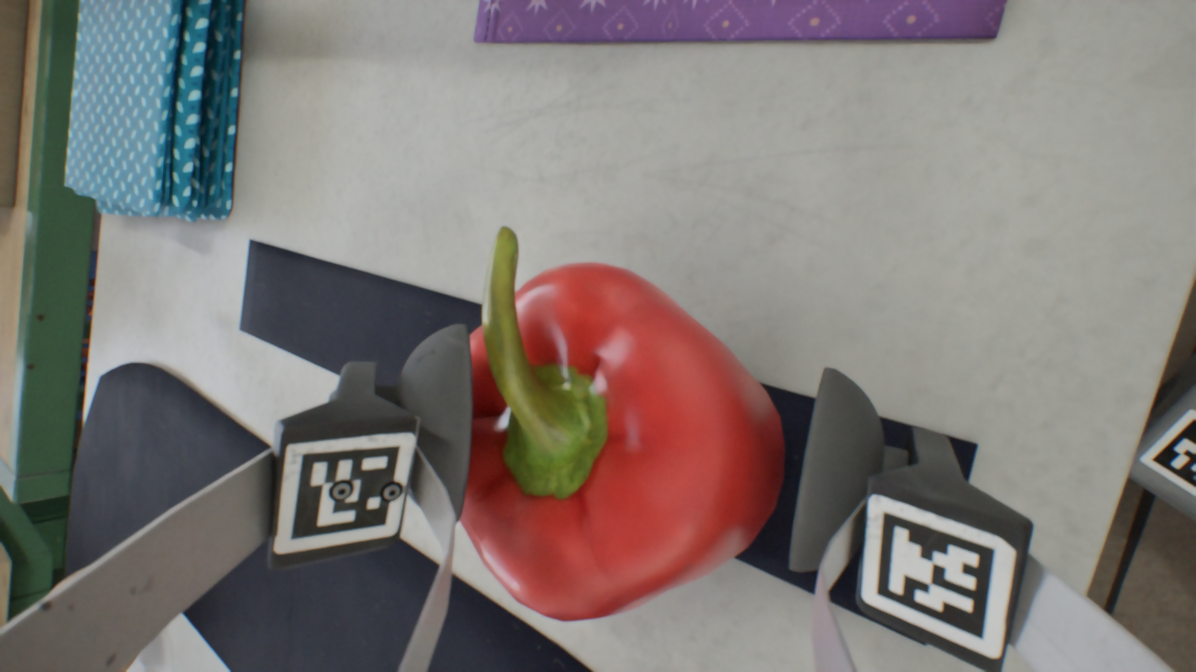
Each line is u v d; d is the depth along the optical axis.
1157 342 0.128
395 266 0.271
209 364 0.373
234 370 0.355
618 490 0.123
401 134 0.269
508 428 0.145
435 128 0.256
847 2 0.161
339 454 0.092
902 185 0.155
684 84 0.190
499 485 0.142
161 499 0.409
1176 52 0.126
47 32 0.491
